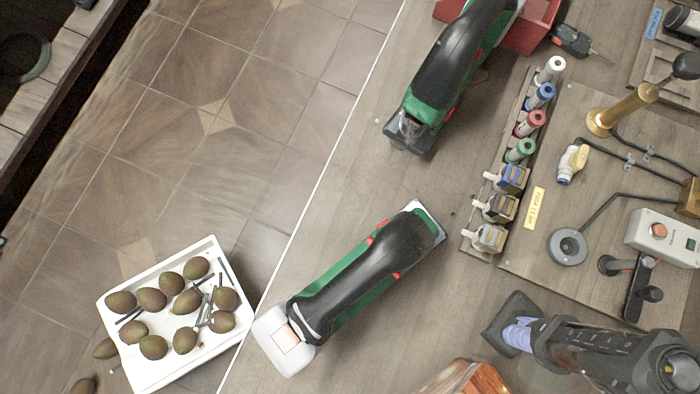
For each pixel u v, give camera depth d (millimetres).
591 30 759
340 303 454
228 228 1471
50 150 1529
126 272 1432
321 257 660
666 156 690
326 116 1572
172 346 1162
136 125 1555
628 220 664
